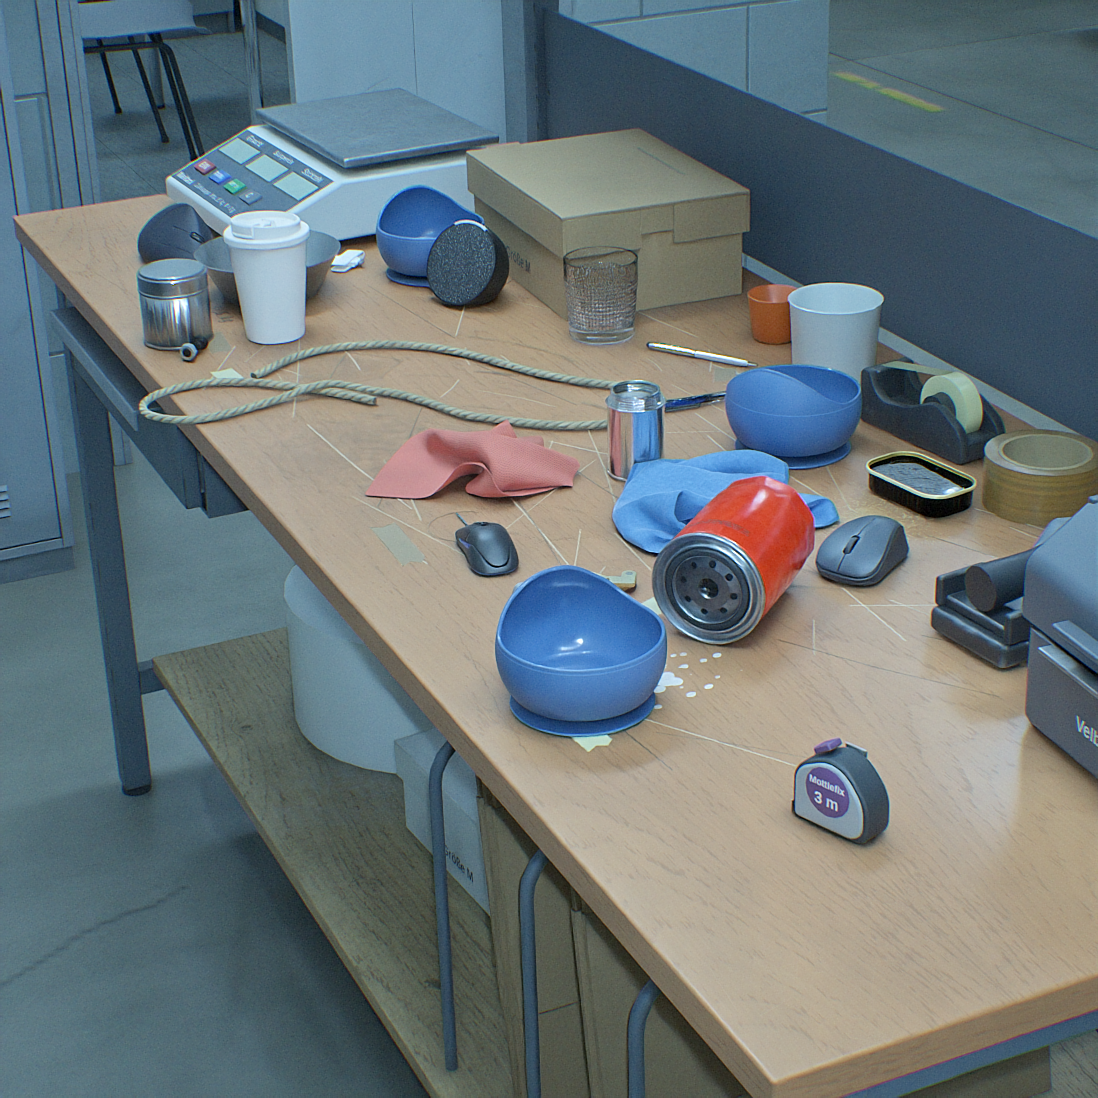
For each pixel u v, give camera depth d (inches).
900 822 60.81
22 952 115.83
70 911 119.09
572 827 61.05
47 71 160.60
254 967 114.02
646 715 66.31
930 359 190.80
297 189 108.80
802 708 66.66
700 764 63.89
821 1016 53.18
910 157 248.56
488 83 193.17
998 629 68.35
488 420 87.82
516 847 86.63
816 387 86.18
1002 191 235.53
